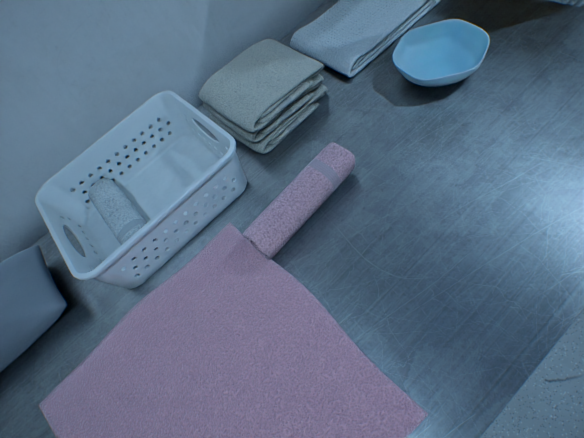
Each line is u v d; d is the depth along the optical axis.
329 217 0.447
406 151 0.463
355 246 0.418
